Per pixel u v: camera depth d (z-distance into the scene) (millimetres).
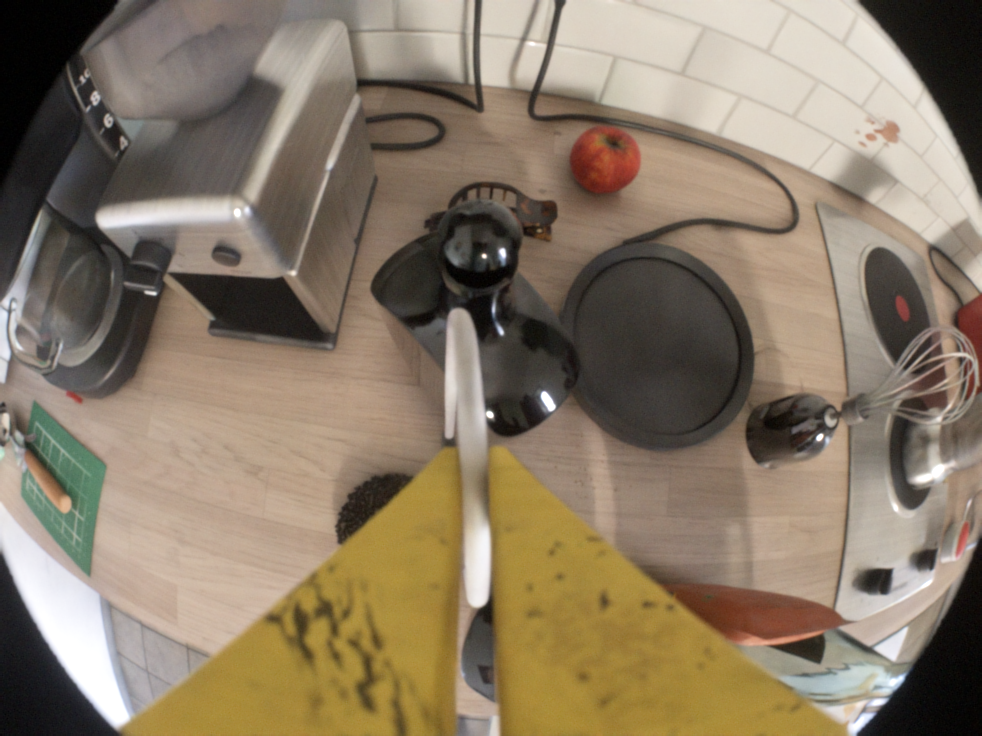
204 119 202
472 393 103
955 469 279
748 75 375
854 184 470
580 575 60
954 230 420
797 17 264
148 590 310
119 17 83
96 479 330
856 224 465
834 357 413
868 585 334
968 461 249
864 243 457
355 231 379
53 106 135
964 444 257
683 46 366
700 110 450
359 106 314
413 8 366
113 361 326
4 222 129
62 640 617
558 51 410
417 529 72
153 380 364
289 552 336
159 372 366
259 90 209
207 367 371
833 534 361
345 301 382
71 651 645
